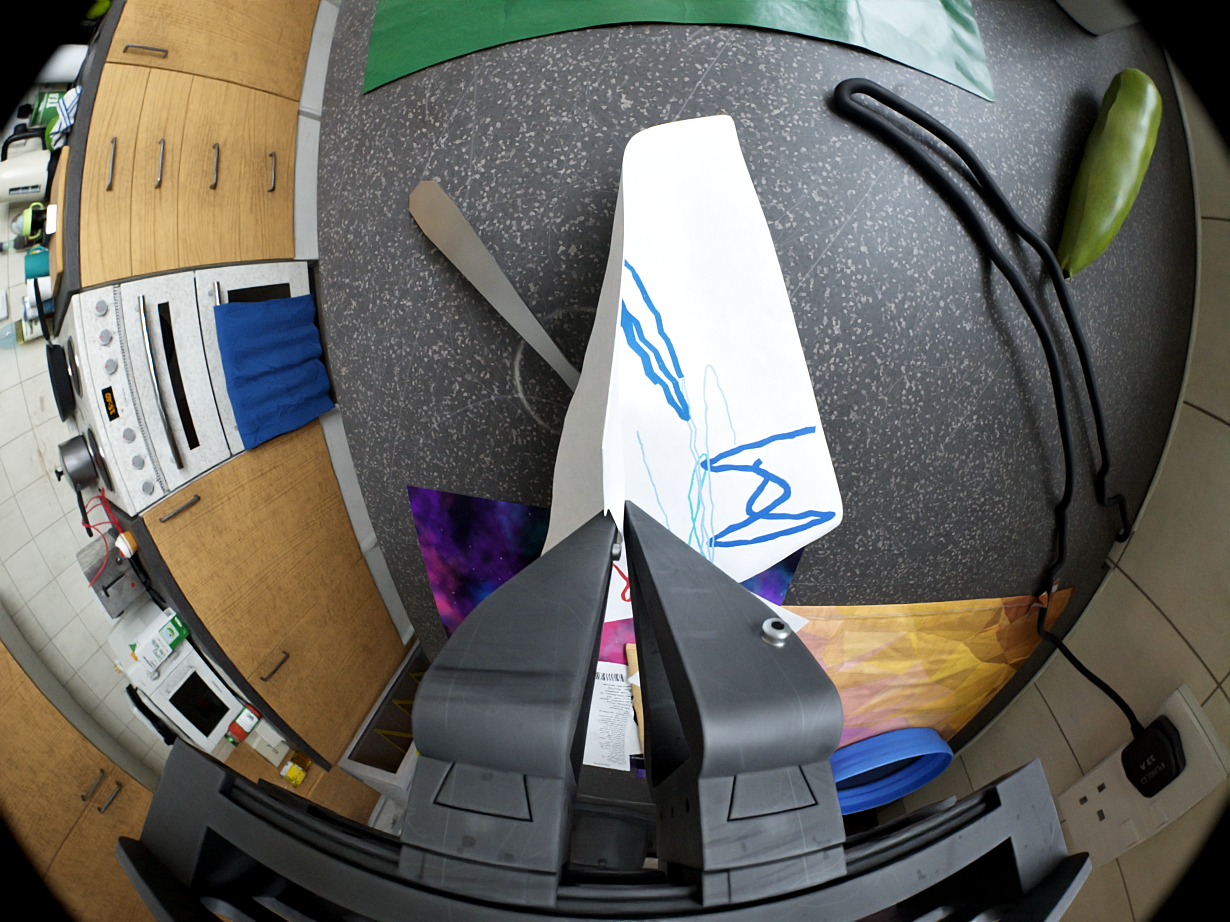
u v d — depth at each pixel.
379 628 1.441
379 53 0.084
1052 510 0.131
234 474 0.758
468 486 0.181
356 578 1.314
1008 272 0.086
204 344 0.601
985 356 0.112
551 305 0.138
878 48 0.062
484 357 0.151
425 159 0.113
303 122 0.662
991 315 0.103
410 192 0.120
